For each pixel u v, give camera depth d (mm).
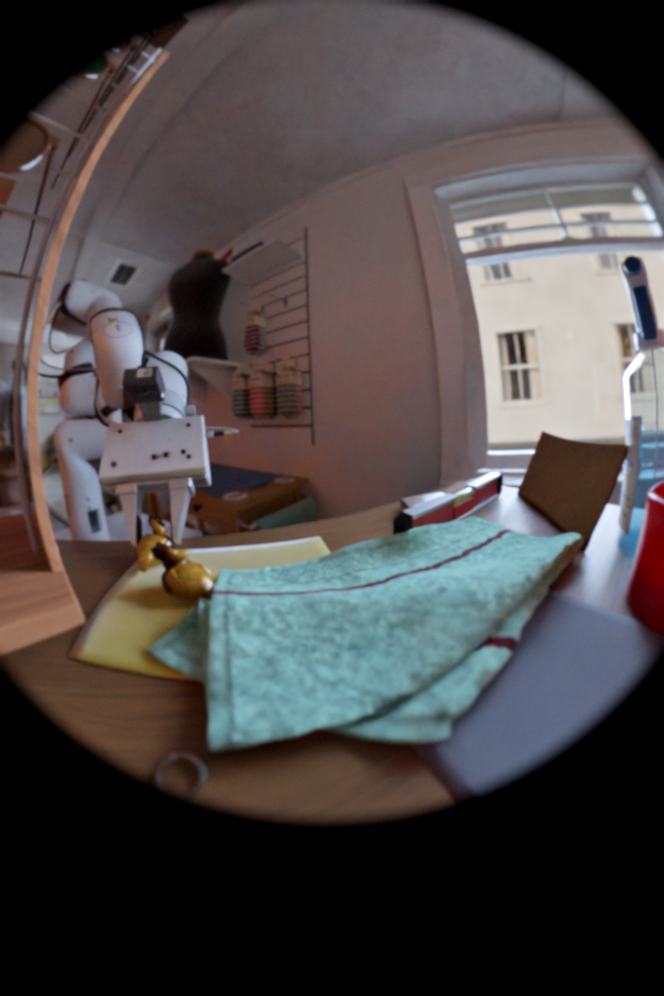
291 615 128
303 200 1110
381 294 925
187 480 255
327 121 657
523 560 135
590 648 63
